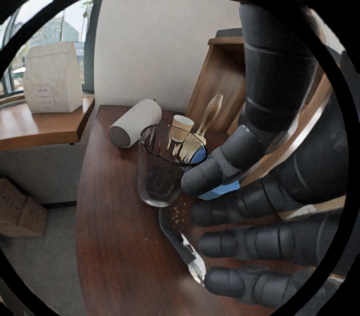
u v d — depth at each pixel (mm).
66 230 674
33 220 490
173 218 150
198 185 69
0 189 270
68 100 217
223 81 316
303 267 94
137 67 355
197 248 125
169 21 247
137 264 98
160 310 65
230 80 319
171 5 196
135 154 231
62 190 657
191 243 129
